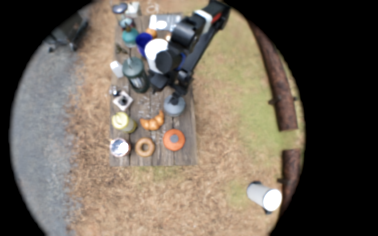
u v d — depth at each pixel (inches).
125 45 30.61
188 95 27.37
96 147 54.17
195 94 51.97
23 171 57.77
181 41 13.67
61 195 53.62
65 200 53.14
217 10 13.83
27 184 56.61
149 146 25.80
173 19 29.89
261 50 48.80
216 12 13.77
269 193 34.81
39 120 59.65
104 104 56.05
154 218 48.20
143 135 27.46
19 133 60.82
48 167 55.85
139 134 27.59
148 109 28.01
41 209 54.11
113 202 50.69
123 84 29.38
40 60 65.29
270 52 44.05
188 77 22.29
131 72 21.55
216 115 50.11
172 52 13.49
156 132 27.22
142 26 30.89
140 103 28.37
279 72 42.34
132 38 28.15
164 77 15.93
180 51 13.73
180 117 27.02
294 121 39.31
